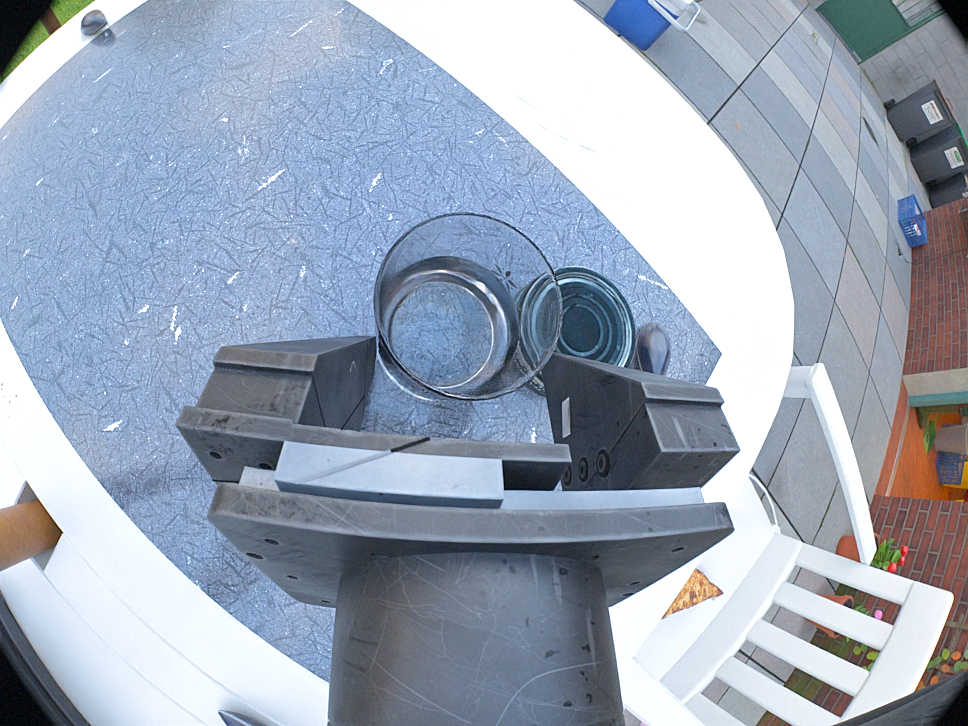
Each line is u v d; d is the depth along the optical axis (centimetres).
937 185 302.5
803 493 137.0
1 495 13.7
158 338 19.7
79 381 17.4
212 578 19.0
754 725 121.7
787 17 225.8
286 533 5.9
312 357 8.4
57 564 15.0
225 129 21.9
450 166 26.7
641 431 9.4
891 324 188.7
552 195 28.9
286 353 8.3
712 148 36.3
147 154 19.9
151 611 17.2
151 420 19.1
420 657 5.2
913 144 299.0
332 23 25.0
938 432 215.4
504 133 28.3
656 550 7.3
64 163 17.3
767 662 124.9
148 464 18.7
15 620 11.8
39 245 16.5
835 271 164.2
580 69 32.0
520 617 5.8
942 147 248.2
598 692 5.4
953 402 157.4
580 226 29.3
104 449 17.7
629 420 10.0
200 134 21.3
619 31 134.5
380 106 25.6
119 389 18.5
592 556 7.3
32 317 16.2
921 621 34.7
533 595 6.1
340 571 7.4
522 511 6.6
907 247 227.5
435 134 26.6
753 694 47.6
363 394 15.1
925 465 204.4
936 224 212.4
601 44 33.6
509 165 28.1
